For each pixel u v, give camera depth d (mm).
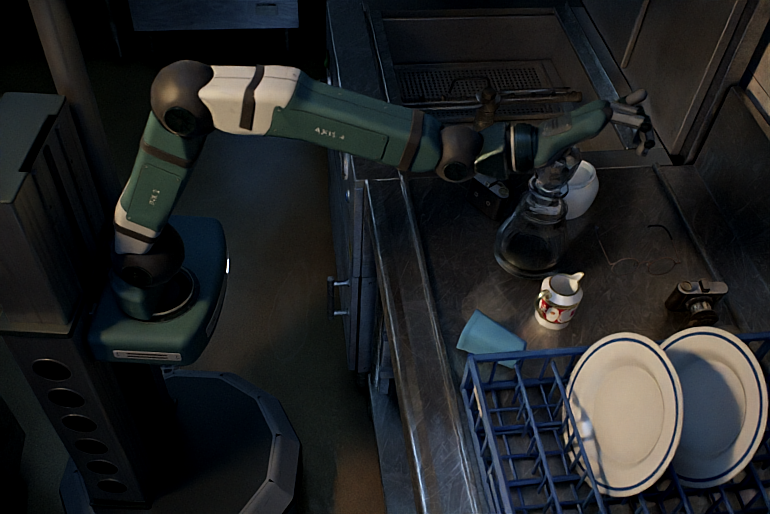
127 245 1160
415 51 2037
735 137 1443
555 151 956
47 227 1103
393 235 1415
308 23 3487
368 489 2014
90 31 3347
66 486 1752
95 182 1318
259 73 949
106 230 1334
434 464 1113
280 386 2207
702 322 1279
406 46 2021
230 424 1832
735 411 1025
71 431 1437
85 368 1272
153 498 1701
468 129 984
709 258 1401
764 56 1416
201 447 1789
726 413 1037
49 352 1232
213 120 964
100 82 3108
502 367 1232
